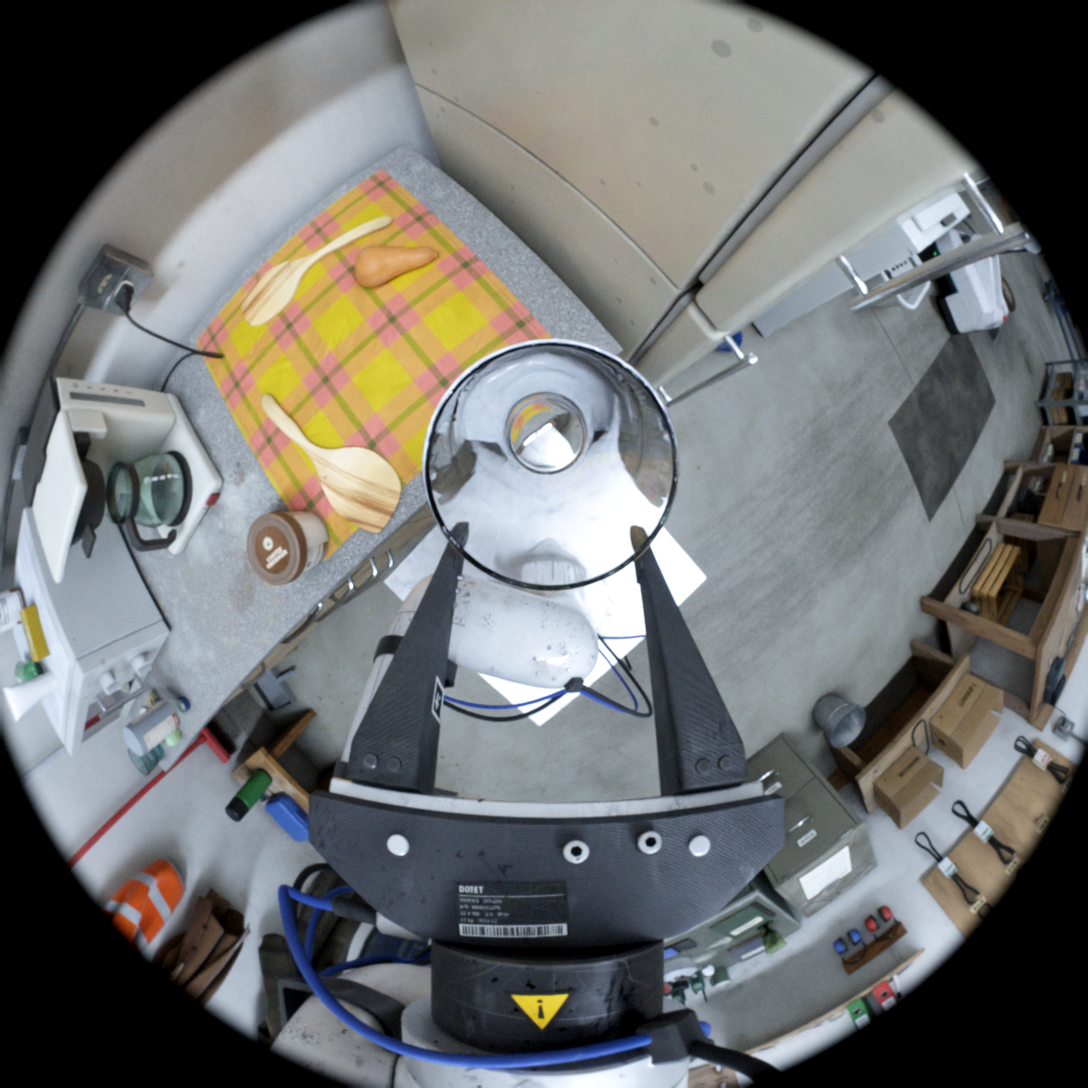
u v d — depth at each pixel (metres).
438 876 0.076
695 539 1.497
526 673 0.331
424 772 0.105
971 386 1.388
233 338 0.508
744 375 1.407
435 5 0.114
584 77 0.170
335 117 0.323
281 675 1.504
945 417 1.419
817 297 0.943
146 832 0.632
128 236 0.222
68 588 0.352
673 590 0.613
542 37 0.137
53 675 0.316
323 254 0.485
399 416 0.539
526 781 1.642
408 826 0.084
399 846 0.079
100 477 0.311
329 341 0.519
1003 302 0.939
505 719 0.371
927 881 0.708
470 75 0.232
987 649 1.323
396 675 0.120
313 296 0.505
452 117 0.345
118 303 0.269
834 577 1.533
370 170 0.468
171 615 0.579
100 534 0.477
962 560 1.545
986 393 1.391
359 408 0.536
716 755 0.102
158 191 0.205
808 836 1.063
